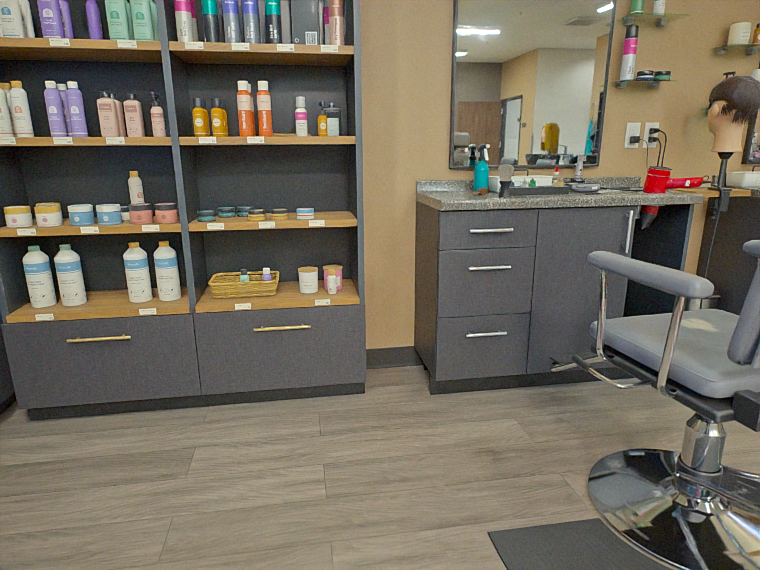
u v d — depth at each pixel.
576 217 2.028
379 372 2.444
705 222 2.571
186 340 1.987
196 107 1.858
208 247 2.211
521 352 2.148
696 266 2.639
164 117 2.050
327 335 2.074
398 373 2.432
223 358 2.030
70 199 2.074
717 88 2.130
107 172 2.070
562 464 1.729
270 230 2.234
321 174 2.206
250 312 1.999
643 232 2.413
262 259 2.261
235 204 2.182
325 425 1.982
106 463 1.754
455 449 1.818
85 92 1.983
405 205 2.312
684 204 2.150
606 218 2.050
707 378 1.164
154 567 1.317
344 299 2.046
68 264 1.929
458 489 1.606
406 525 1.456
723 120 2.140
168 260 1.988
